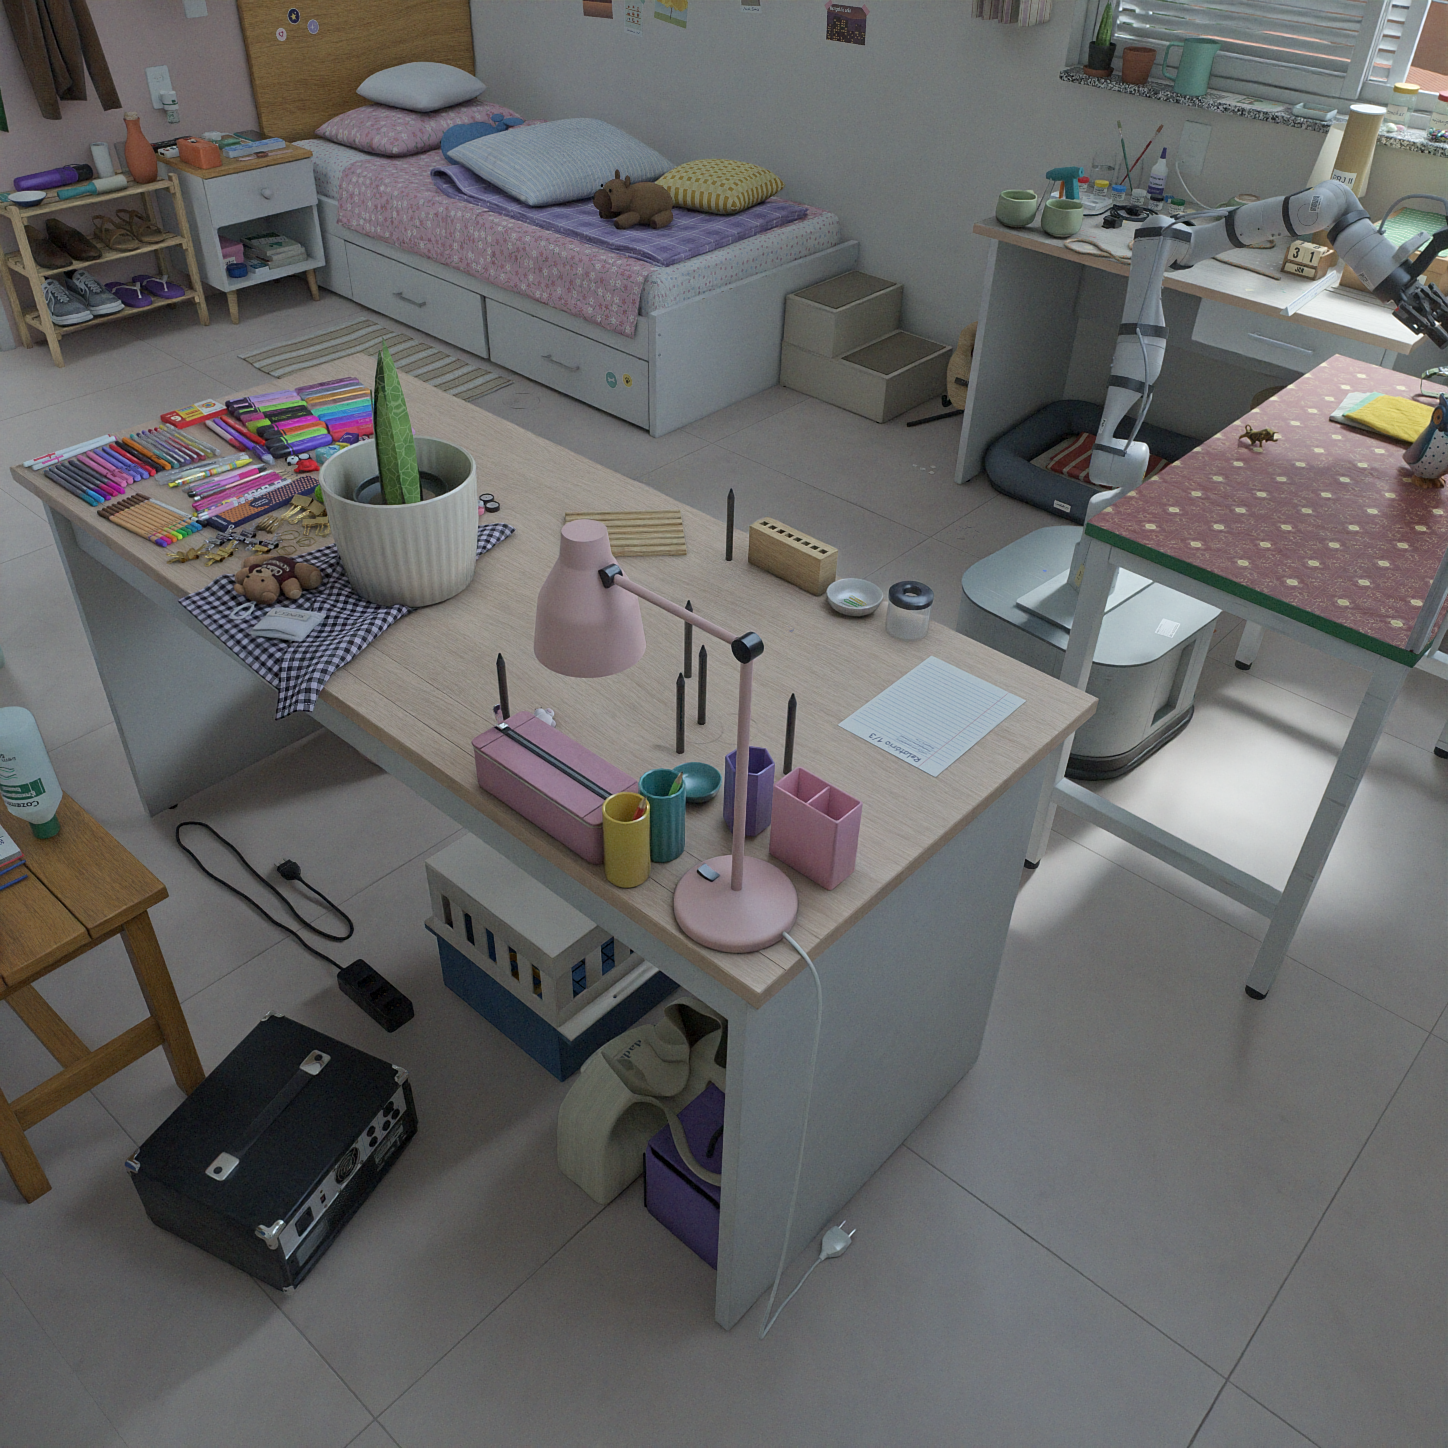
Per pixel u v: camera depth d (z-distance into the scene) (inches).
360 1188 74.25
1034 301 142.27
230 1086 73.66
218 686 99.72
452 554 70.00
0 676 114.34
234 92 177.43
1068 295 147.71
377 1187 76.47
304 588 72.57
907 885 61.32
